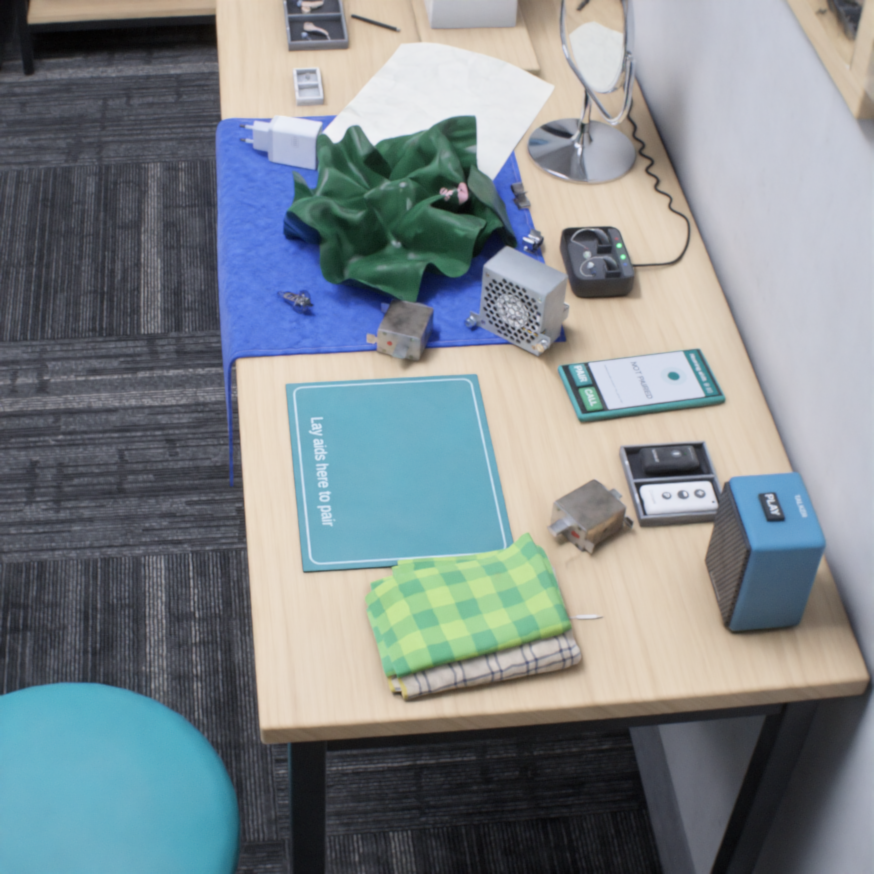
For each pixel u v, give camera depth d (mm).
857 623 1390
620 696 1329
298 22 2076
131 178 3091
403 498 1480
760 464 1527
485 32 2046
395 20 2092
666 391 1581
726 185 1697
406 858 2056
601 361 1610
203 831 1495
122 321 2791
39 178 3086
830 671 1351
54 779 1522
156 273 2887
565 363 1621
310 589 1404
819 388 1459
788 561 1314
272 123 1819
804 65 1442
